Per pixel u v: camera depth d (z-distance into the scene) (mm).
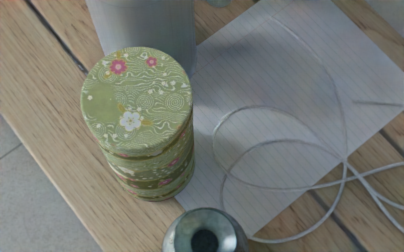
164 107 396
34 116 563
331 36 593
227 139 556
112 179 543
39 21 598
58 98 569
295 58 585
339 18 600
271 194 538
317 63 583
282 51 587
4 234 974
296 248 522
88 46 588
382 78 578
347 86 575
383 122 562
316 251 522
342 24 598
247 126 560
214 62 583
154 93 400
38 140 555
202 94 571
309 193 540
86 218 530
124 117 394
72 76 577
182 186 528
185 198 537
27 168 1012
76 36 592
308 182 542
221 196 534
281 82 576
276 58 584
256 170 546
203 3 605
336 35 593
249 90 573
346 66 582
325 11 603
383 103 566
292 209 534
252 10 603
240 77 577
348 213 533
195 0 606
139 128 391
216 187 540
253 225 529
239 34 593
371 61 584
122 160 417
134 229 527
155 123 392
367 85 575
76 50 587
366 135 558
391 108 567
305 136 557
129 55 409
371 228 529
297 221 530
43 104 567
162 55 409
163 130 391
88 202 535
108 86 401
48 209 988
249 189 540
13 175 1007
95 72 405
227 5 605
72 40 590
